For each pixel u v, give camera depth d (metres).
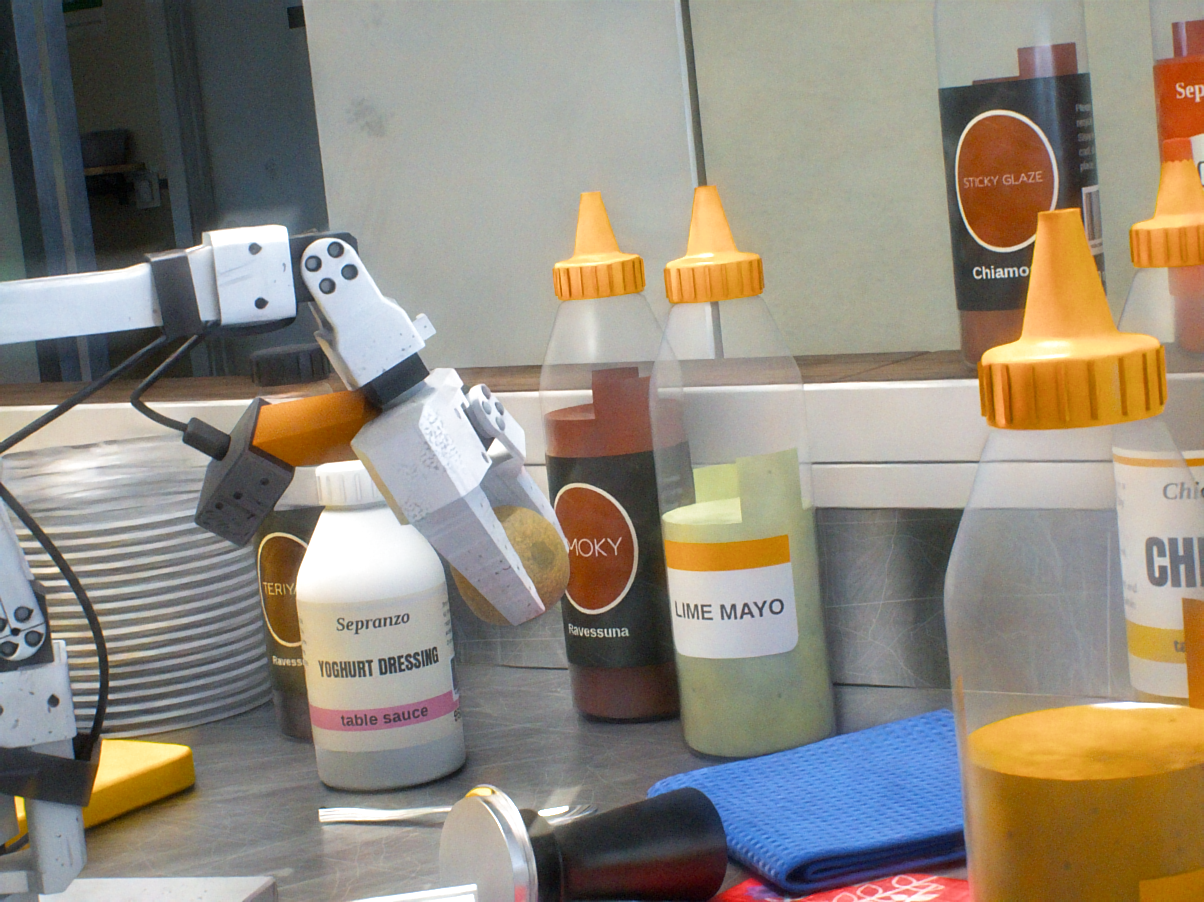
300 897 1.002
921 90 2.213
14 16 3.714
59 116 3.786
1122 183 2.118
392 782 1.148
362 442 0.924
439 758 1.157
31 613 0.905
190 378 1.645
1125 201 2.120
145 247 6.159
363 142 2.598
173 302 0.898
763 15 2.294
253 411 0.964
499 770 1.168
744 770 1.070
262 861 1.059
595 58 2.410
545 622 1.372
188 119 6.022
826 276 2.302
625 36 2.386
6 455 1.583
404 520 0.931
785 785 1.043
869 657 1.254
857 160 2.263
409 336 0.922
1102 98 2.116
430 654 1.151
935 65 2.201
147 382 0.958
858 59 2.244
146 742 1.216
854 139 2.261
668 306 2.411
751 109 2.318
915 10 2.203
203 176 6.046
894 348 2.274
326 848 1.068
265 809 1.143
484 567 0.943
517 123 2.478
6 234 3.806
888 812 0.988
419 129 2.552
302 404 0.961
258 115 5.944
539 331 2.507
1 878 0.923
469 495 0.929
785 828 0.974
